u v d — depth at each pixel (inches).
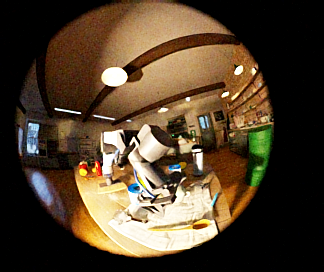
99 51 30.69
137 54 43.44
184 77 73.66
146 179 5.45
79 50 20.04
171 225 3.37
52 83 28.09
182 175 5.49
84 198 8.29
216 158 66.53
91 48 24.52
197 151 16.22
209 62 39.81
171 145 5.22
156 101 134.58
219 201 3.30
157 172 5.66
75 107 93.61
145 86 90.33
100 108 123.69
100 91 81.10
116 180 20.38
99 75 56.32
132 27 17.05
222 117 97.41
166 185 4.23
